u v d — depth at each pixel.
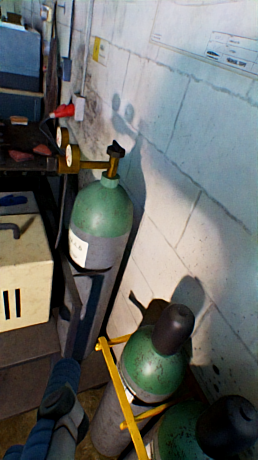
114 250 0.905
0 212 1.971
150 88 0.958
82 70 1.625
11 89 2.589
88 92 1.559
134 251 1.178
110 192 0.824
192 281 0.829
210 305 0.763
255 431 0.497
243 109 0.612
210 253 0.747
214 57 0.676
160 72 0.895
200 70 0.726
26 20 3.531
